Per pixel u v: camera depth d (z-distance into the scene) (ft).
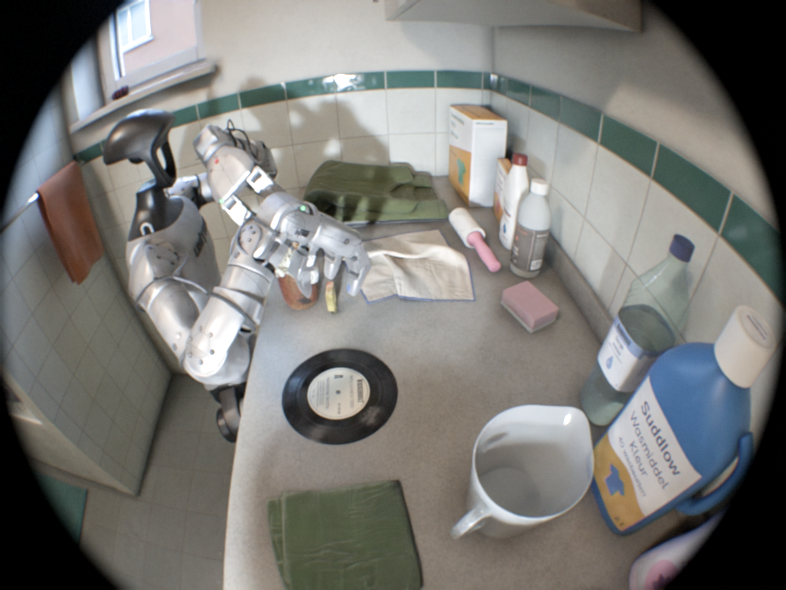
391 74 2.985
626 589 0.783
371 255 2.512
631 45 1.082
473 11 1.615
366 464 1.407
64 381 2.726
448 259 2.470
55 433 2.516
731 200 0.782
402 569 1.019
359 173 3.280
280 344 1.957
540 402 1.581
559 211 2.271
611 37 1.201
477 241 2.468
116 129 1.234
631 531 0.931
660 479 0.773
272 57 2.749
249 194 3.664
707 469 0.592
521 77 2.425
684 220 1.089
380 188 3.258
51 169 2.459
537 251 2.166
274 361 1.863
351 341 1.958
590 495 1.174
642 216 1.390
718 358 0.628
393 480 1.312
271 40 2.627
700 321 1.043
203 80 2.761
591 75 1.520
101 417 3.321
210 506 3.724
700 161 0.924
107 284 3.842
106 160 1.274
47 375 2.434
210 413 4.897
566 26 1.556
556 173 2.215
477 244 2.450
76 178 2.681
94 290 3.533
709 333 0.985
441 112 3.275
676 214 1.135
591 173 1.783
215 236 3.942
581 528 1.067
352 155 3.518
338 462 1.416
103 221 3.518
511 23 2.051
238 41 2.565
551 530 1.092
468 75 3.015
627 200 1.491
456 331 1.979
